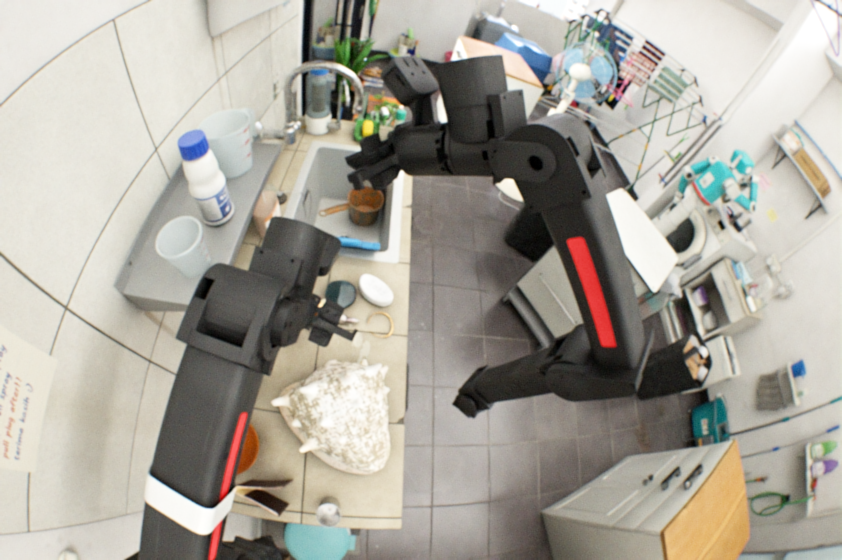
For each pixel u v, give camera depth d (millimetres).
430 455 1351
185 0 239
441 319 1707
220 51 388
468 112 230
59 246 183
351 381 484
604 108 3336
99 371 255
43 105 114
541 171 209
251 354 176
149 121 284
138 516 287
